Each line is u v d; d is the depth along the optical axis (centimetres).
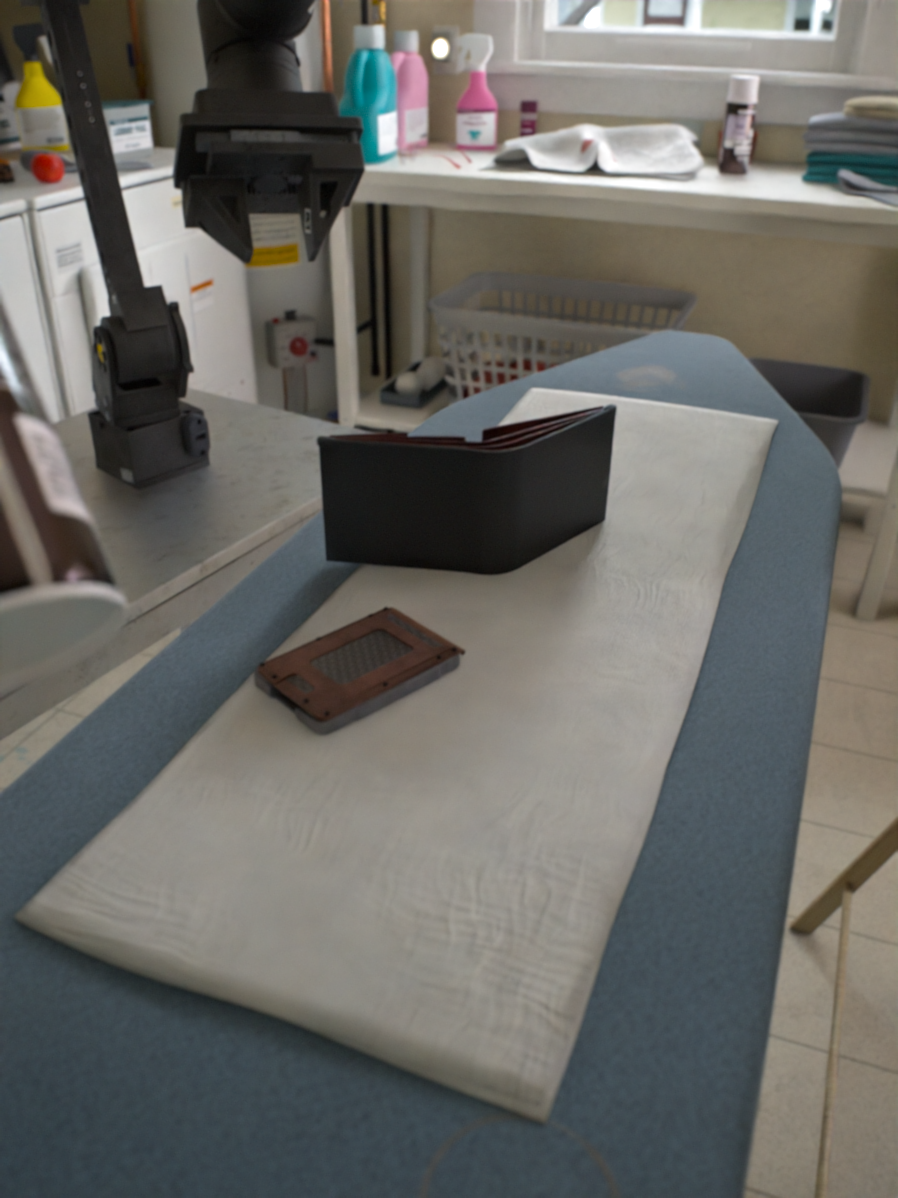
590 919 42.5
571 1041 37.6
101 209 98.4
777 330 255.9
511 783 49.8
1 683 29.1
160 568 93.2
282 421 125.4
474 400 97.7
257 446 118.4
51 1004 38.9
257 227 249.5
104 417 108.4
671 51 235.7
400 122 238.7
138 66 278.5
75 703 200.3
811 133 203.7
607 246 261.5
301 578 67.8
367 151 221.2
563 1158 33.8
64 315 190.2
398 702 55.6
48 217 180.9
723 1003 39.2
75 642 29.4
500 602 64.8
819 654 61.0
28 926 42.2
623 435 89.5
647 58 238.4
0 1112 34.9
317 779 50.1
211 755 51.7
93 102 97.1
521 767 50.8
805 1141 123.1
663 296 252.9
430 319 290.3
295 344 261.2
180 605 93.4
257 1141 34.2
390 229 281.3
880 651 218.1
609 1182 33.1
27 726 193.8
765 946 41.7
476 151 245.3
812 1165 120.4
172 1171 33.2
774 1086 129.8
